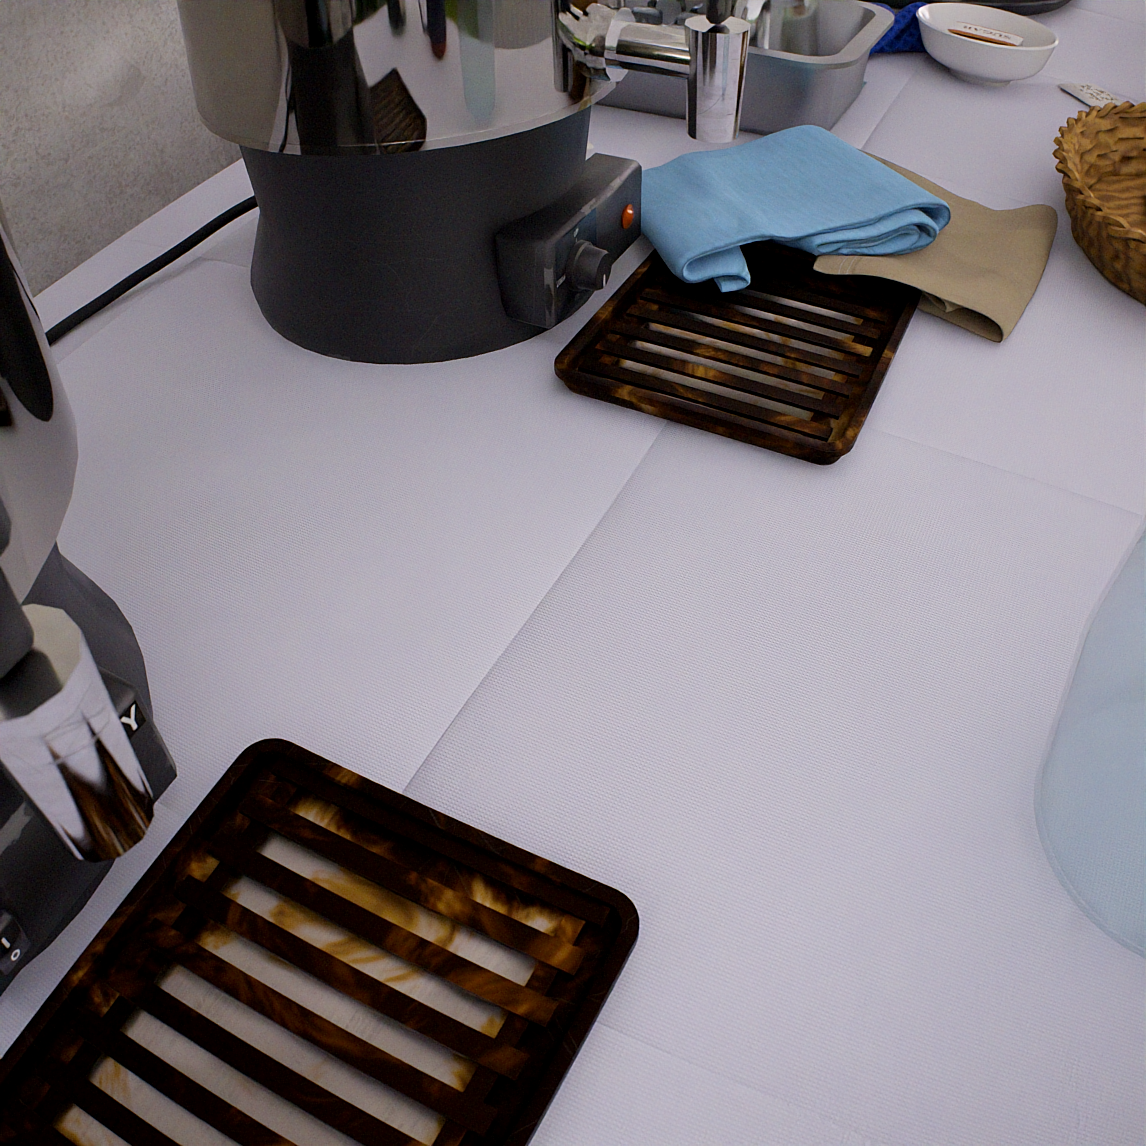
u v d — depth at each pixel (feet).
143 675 1.156
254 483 1.454
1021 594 1.287
